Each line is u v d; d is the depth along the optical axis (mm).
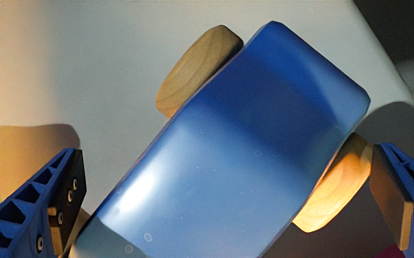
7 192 302
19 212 142
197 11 331
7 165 305
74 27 321
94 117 314
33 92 312
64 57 317
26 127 309
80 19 322
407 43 1115
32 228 133
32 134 309
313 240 318
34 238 134
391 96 337
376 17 1116
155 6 328
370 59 339
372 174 173
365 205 325
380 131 333
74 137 311
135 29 325
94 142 312
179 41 327
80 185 170
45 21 319
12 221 143
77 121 313
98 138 313
